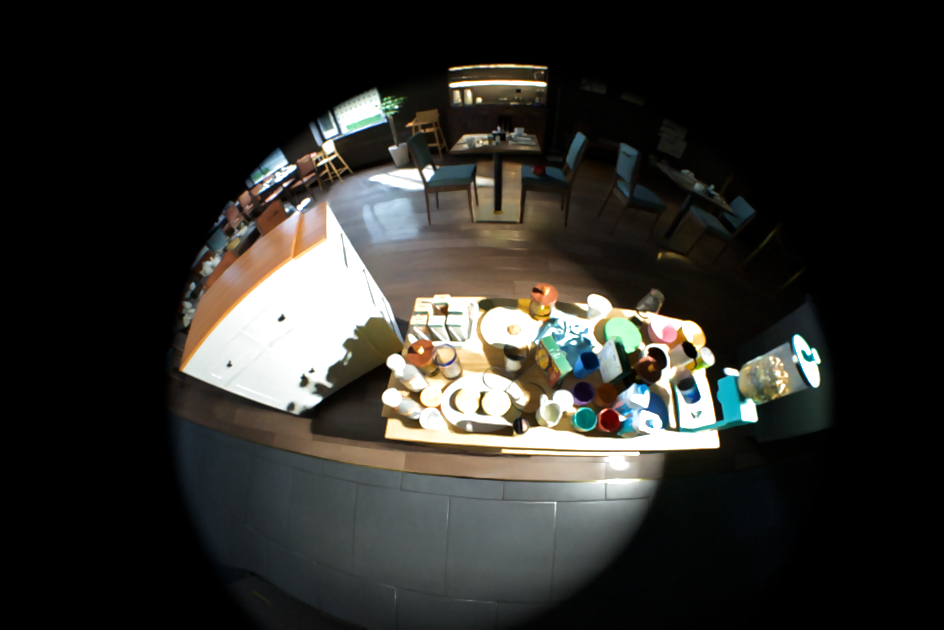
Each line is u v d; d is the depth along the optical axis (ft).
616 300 4.962
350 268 2.681
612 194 6.991
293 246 1.659
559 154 8.345
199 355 1.413
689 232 6.435
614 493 3.651
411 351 2.100
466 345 2.422
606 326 2.470
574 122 6.649
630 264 5.428
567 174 7.528
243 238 3.131
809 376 0.746
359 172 8.843
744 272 5.796
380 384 4.313
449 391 2.290
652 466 3.771
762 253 6.994
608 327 2.472
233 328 1.627
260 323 1.886
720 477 3.623
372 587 3.110
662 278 5.312
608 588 3.112
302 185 6.572
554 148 8.435
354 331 3.060
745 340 4.747
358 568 3.215
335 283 2.266
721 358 4.517
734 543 3.118
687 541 3.272
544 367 2.272
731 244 6.634
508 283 5.086
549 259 5.381
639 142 6.780
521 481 3.746
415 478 3.768
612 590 3.094
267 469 3.713
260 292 1.608
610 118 5.903
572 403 2.115
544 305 2.304
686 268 5.564
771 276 6.249
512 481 3.748
